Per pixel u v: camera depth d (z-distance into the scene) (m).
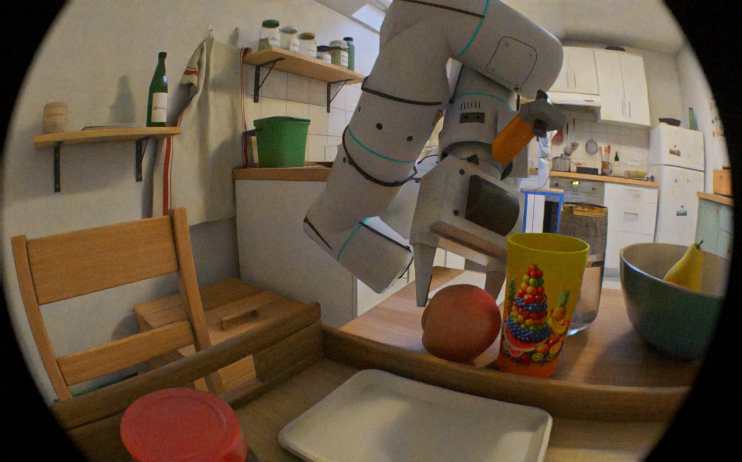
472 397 0.223
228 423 0.112
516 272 0.263
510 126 0.323
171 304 0.947
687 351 0.177
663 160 2.004
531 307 0.251
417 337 0.365
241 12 1.149
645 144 2.515
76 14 0.556
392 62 0.352
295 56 1.191
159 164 0.950
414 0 0.293
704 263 0.271
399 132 0.394
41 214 0.608
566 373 0.259
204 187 1.131
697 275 0.233
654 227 2.155
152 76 0.895
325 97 1.671
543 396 0.202
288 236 1.103
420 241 0.330
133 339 0.440
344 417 0.217
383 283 0.528
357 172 0.440
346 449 0.183
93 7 0.604
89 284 0.382
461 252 0.362
